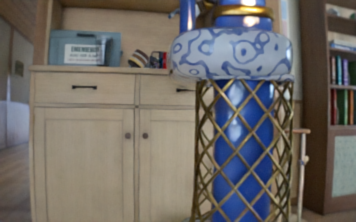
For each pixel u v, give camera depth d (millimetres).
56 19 1481
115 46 1368
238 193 609
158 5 1631
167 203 1283
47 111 1155
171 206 1288
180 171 1299
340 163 1766
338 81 1794
